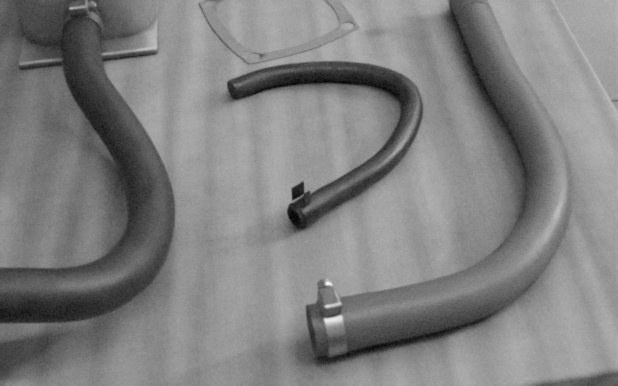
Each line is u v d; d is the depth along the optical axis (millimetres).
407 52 745
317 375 517
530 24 768
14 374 523
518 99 653
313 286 566
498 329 536
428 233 595
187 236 601
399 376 514
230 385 514
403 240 592
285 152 660
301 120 686
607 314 541
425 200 618
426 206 614
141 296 564
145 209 570
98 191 636
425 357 523
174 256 588
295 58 744
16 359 531
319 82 719
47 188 640
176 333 542
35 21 749
